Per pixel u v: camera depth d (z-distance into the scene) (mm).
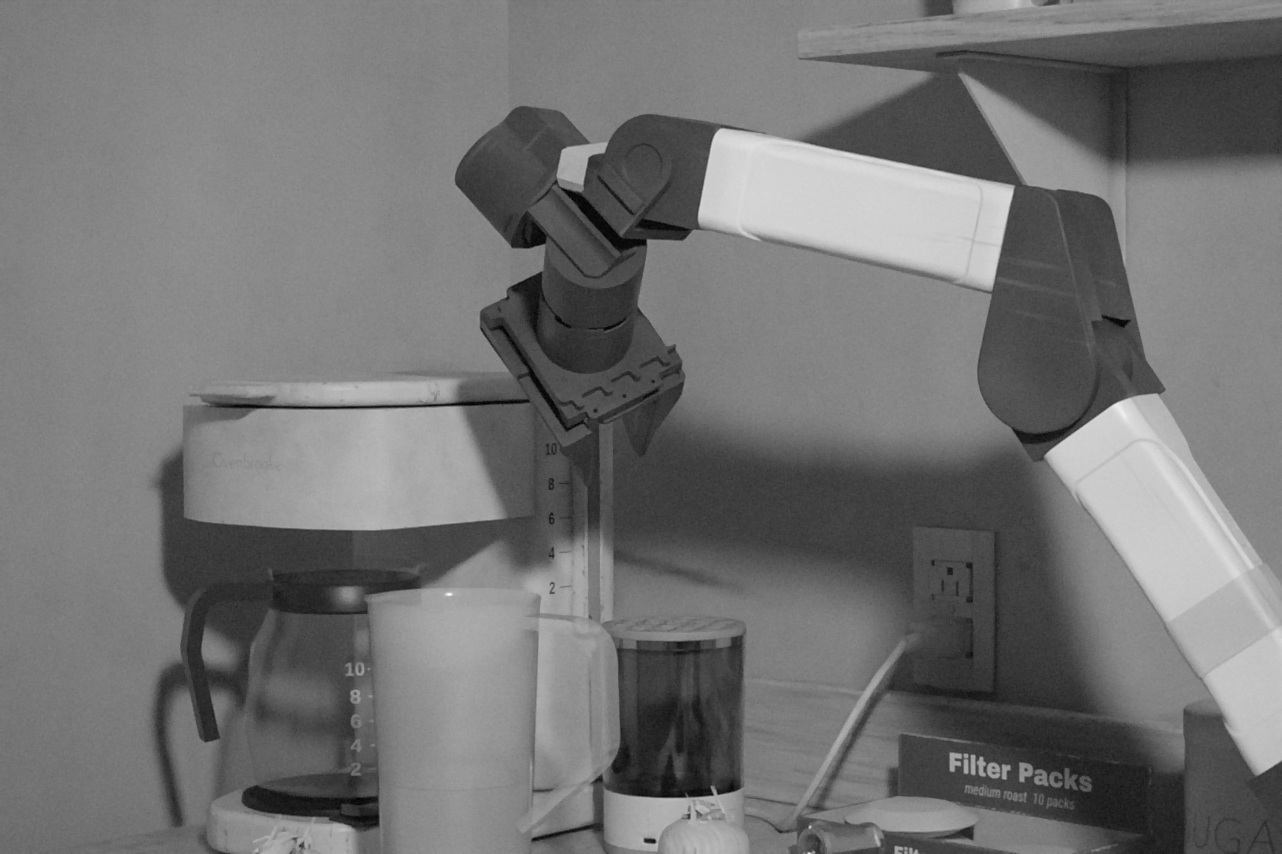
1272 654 1364
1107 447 1391
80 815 1935
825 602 2015
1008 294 1397
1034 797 1778
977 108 1904
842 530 2001
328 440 1739
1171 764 1776
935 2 1925
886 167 1452
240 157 2022
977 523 1918
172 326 1981
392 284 2135
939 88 1926
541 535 1855
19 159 1882
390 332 2135
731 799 1808
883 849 1636
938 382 1936
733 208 1480
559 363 1612
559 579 1866
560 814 1874
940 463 1938
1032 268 1391
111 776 1953
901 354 1958
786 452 2035
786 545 2039
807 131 2009
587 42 2158
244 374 2031
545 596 1859
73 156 1914
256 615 2046
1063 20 1602
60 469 1914
